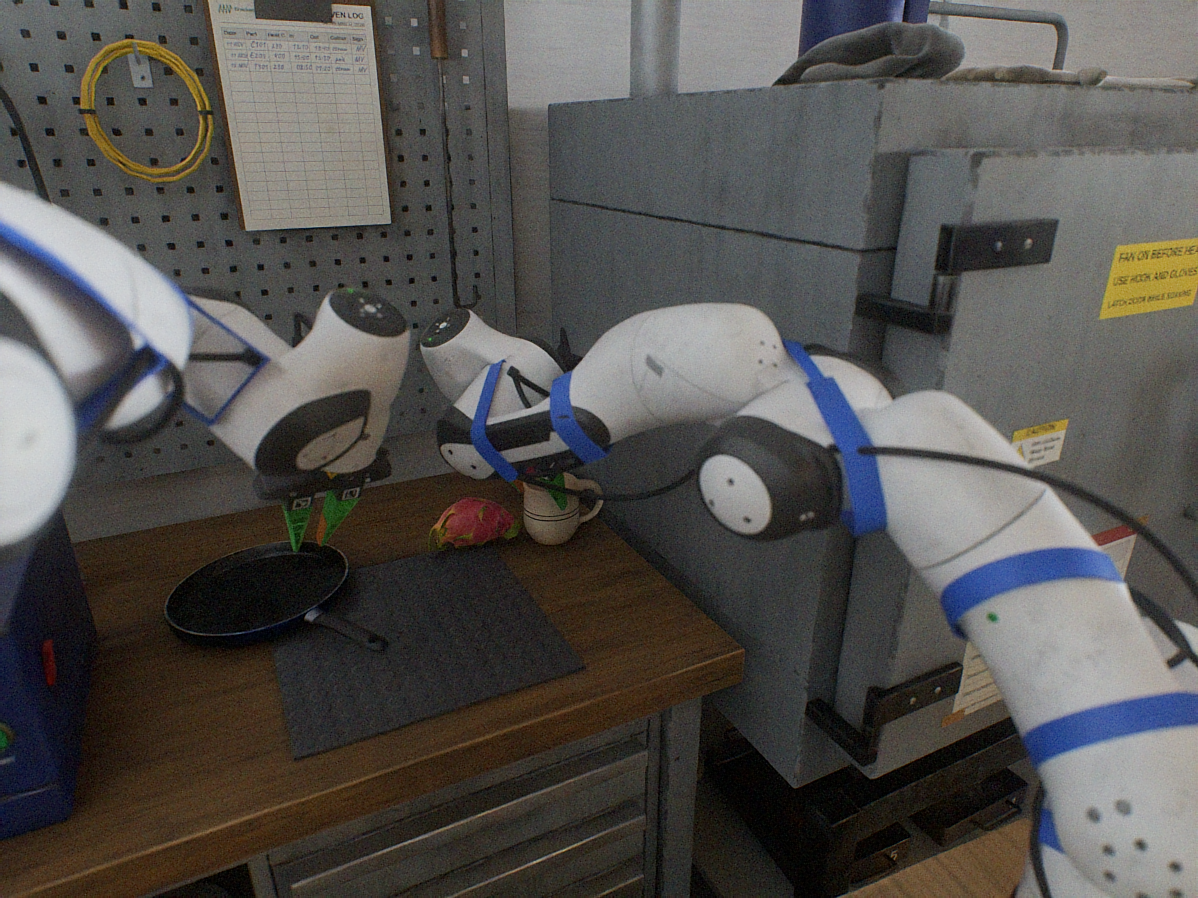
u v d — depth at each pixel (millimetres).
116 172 1071
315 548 1152
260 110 1095
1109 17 1931
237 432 622
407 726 848
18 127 974
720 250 964
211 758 804
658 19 1211
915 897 818
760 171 873
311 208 1166
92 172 1059
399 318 690
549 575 1137
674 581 1215
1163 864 455
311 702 876
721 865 1427
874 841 1470
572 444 768
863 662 904
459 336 910
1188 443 997
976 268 695
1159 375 912
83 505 1264
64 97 1019
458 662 942
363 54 1129
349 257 1244
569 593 1092
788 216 845
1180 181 805
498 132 1283
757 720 1071
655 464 1206
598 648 976
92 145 1049
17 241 323
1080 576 517
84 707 859
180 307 452
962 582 545
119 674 929
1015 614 532
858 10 1130
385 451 789
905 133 737
